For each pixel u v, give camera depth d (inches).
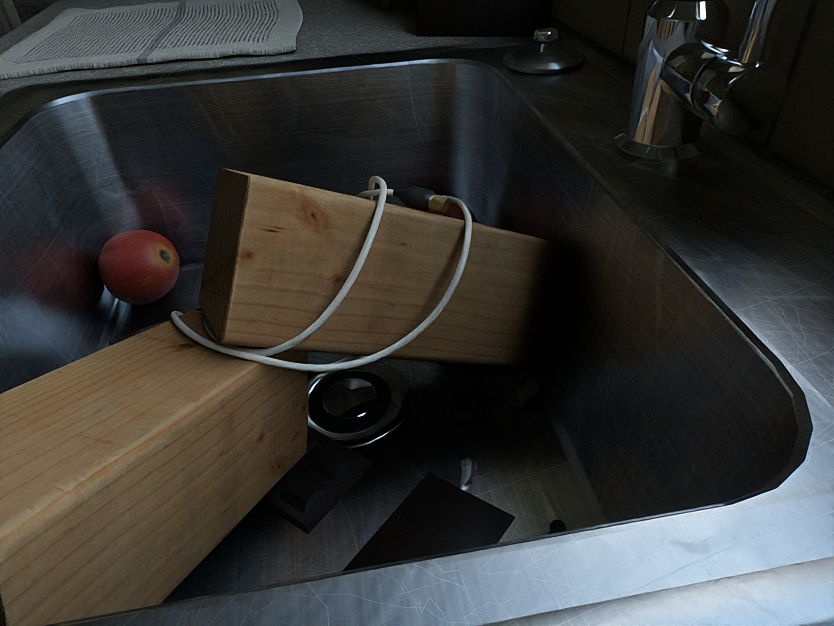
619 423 13.03
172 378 11.73
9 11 81.04
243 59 22.30
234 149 21.43
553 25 24.27
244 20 26.89
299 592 6.04
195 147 21.17
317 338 13.04
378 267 13.16
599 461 14.19
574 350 15.10
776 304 9.33
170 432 10.18
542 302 15.51
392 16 26.87
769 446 8.32
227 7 29.38
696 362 10.11
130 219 22.00
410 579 6.09
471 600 5.90
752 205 11.81
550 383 16.95
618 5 20.00
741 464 9.08
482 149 21.55
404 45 22.85
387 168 22.74
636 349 12.05
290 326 12.69
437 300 14.09
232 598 6.02
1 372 14.56
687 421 10.51
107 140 20.50
